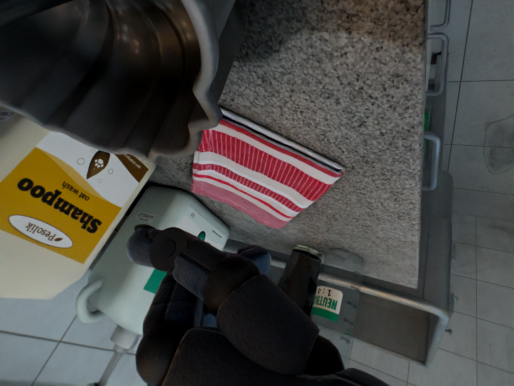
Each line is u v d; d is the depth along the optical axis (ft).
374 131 0.823
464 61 3.637
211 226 1.991
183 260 0.378
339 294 1.555
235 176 1.323
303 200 1.237
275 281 4.068
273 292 0.339
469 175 5.258
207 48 0.340
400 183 0.981
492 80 3.707
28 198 1.055
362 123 0.814
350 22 0.593
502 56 3.434
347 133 0.870
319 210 1.385
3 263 1.017
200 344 0.308
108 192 1.324
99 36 0.838
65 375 1.772
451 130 4.579
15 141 1.025
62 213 1.161
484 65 3.591
